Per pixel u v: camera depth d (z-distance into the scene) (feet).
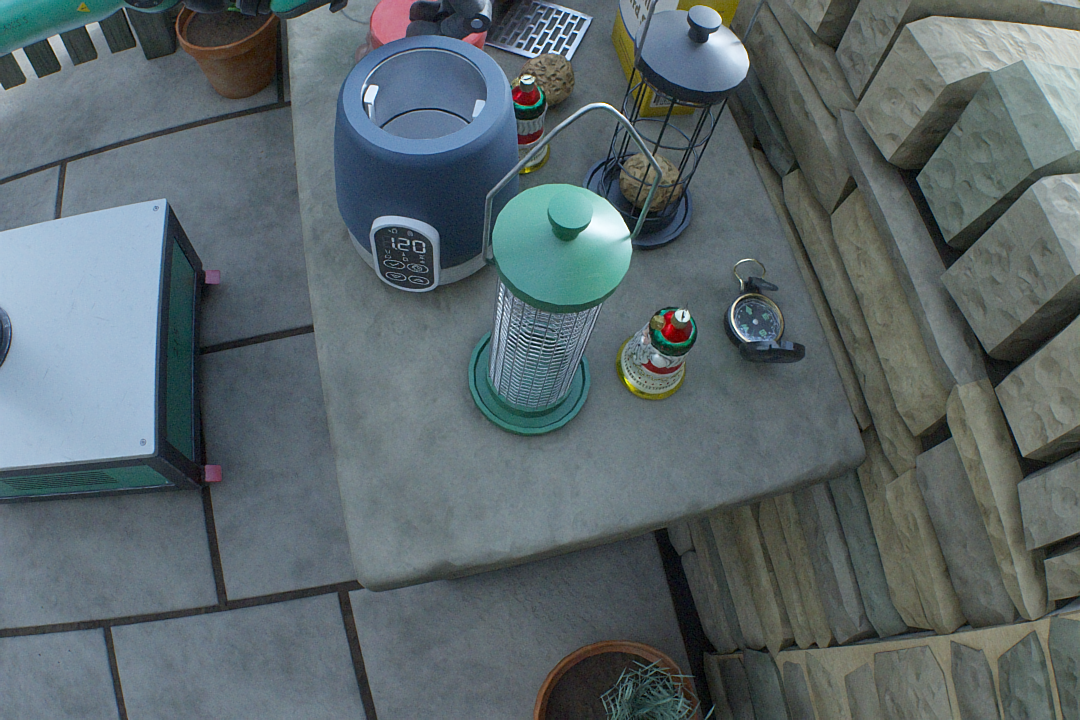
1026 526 1.568
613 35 2.565
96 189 5.030
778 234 2.360
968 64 1.577
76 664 3.841
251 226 5.034
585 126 2.431
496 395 1.990
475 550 1.916
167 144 5.225
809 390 2.173
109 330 3.633
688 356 2.170
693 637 4.446
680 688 3.650
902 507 2.128
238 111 5.409
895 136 1.845
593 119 2.446
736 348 2.196
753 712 3.595
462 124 1.918
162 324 3.768
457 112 1.902
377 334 2.098
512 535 1.939
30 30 1.493
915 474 2.106
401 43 1.690
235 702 3.924
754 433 2.107
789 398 2.157
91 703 3.768
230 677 3.975
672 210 2.223
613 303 2.205
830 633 2.721
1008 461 1.705
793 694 3.079
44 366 3.515
